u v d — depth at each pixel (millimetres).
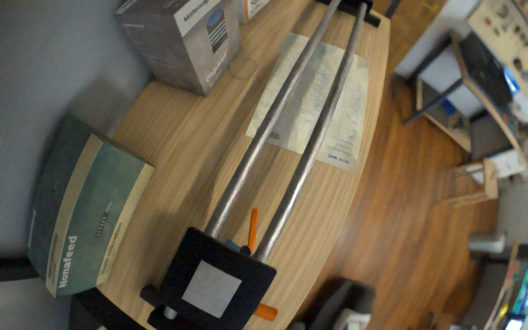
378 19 333
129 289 221
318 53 324
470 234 1282
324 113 235
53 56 126
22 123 116
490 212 1337
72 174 146
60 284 119
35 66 106
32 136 137
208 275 170
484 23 549
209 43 228
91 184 156
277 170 270
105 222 194
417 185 1468
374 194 1457
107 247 209
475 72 693
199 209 256
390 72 1631
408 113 1657
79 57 165
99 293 271
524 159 601
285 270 235
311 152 221
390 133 1596
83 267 162
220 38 246
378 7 1086
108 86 240
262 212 256
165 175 268
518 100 681
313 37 270
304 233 248
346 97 300
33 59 99
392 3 325
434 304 1125
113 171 184
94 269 186
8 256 92
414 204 1424
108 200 190
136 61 270
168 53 213
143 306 215
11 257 98
